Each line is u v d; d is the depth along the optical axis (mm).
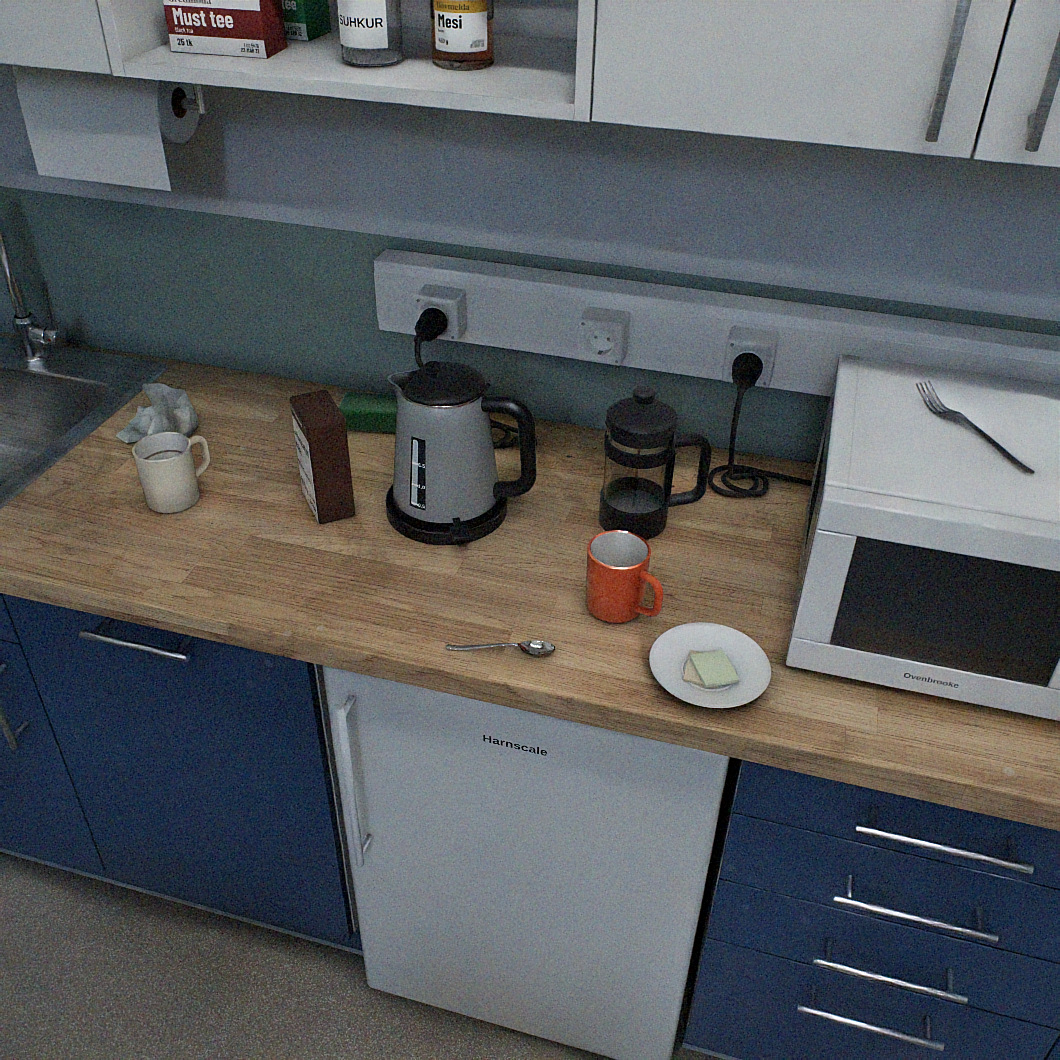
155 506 1551
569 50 1349
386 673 1339
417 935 1733
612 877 1493
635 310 1572
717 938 1534
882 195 1433
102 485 1616
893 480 1175
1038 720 1254
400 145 1585
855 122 1081
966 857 1233
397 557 1485
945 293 1485
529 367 1746
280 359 1881
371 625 1370
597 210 1558
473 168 1574
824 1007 1558
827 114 1084
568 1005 1727
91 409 1905
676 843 1410
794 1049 1644
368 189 1642
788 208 1478
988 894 1322
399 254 1669
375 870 1655
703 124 1124
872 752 1210
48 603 1453
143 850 1857
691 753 1302
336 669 1403
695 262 1562
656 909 1508
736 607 1410
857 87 1061
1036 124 997
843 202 1453
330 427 1455
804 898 1427
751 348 1503
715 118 1117
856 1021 1490
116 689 1596
